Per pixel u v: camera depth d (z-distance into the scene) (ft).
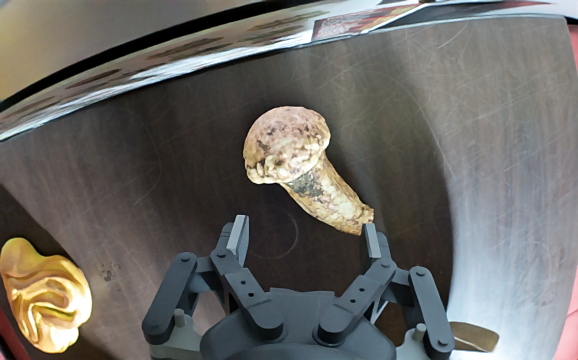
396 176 1.170
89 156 1.193
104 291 1.337
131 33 0.285
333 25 0.625
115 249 1.283
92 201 1.237
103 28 0.231
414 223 1.210
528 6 1.292
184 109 1.140
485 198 1.177
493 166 1.147
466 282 1.264
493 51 1.048
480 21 1.025
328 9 0.392
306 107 1.125
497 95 1.085
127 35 0.288
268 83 1.111
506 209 1.184
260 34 0.510
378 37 1.060
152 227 1.251
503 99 1.087
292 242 1.243
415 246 1.231
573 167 1.130
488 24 1.026
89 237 1.276
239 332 0.528
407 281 0.653
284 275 1.277
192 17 0.300
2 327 2.679
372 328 0.542
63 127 1.169
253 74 1.105
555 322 1.318
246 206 1.216
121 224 1.254
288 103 1.124
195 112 1.142
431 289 0.610
